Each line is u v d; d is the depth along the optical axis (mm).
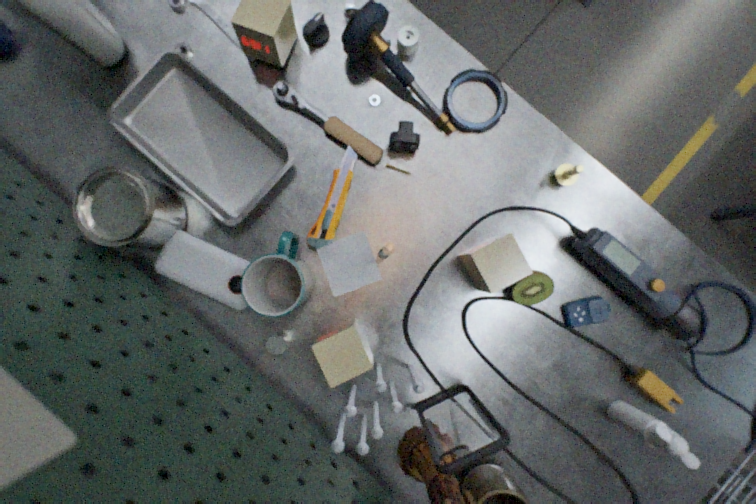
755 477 1160
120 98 512
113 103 512
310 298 533
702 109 1456
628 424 483
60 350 295
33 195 472
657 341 531
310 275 502
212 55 545
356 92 543
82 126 541
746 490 1085
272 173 535
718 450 525
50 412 246
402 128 514
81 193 455
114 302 405
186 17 547
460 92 543
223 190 534
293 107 540
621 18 1469
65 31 458
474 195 538
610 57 1463
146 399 319
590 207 537
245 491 313
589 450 525
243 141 536
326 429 526
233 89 543
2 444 209
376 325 531
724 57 1463
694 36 1466
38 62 544
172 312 481
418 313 532
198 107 538
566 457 525
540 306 532
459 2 1471
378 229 536
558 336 531
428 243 535
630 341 531
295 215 537
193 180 534
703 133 1452
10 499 191
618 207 537
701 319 481
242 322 531
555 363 529
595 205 537
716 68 1462
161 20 547
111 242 457
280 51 509
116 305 403
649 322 532
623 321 532
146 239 473
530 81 1460
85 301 370
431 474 446
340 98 543
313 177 539
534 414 527
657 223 537
